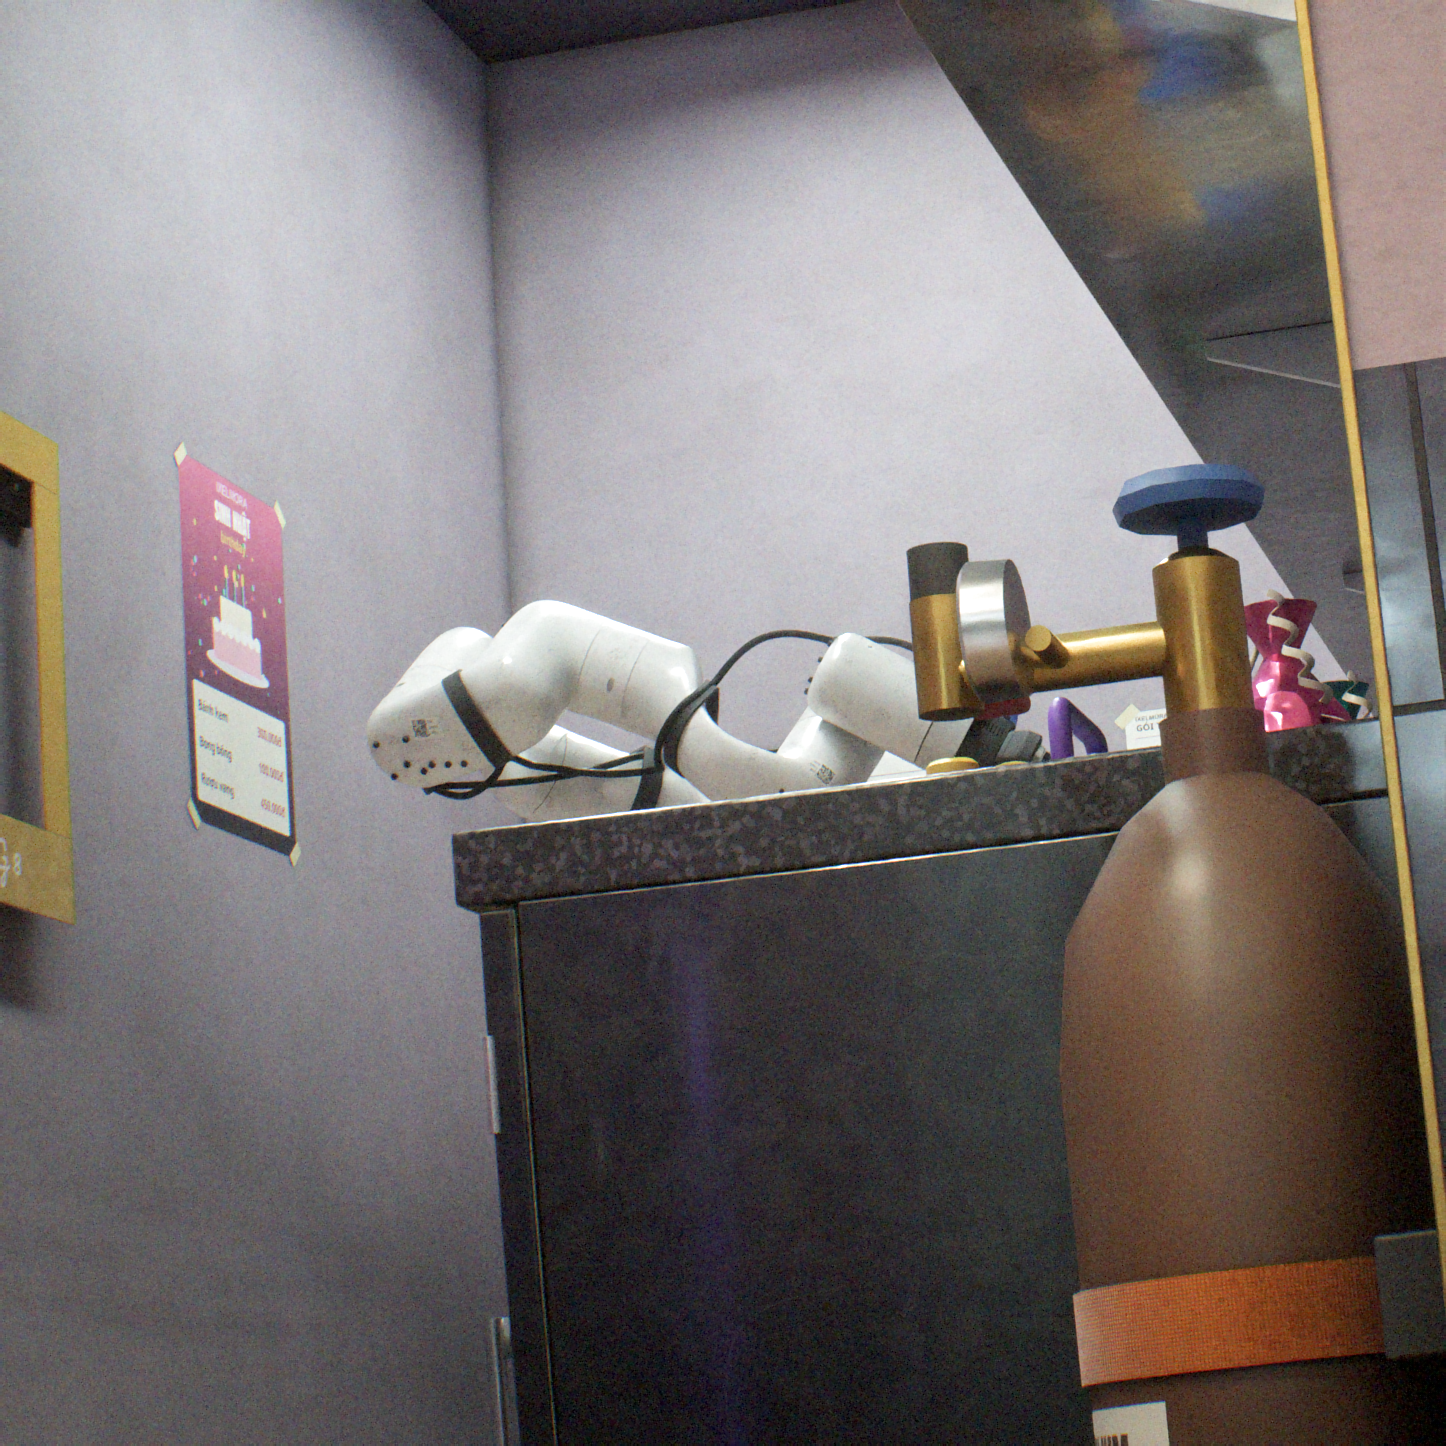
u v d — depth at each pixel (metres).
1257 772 1.430
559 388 5.378
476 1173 4.760
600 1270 1.617
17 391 3.789
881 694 3.066
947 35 2.014
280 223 4.619
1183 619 1.448
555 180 5.472
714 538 5.271
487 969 1.668
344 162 4.882
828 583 5.223
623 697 3.137
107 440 3.999
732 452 5.303
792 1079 1.627
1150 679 5.103
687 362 5.354
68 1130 3.612
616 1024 1.648
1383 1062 1.359
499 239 5.462
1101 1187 1.358
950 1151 1.606
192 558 4.182
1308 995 1.354
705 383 5.340
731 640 5.224
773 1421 1.584
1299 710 1.749
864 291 5.337
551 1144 1.637
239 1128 4.037
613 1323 1.609
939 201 5.356
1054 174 2.234
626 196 5.445
